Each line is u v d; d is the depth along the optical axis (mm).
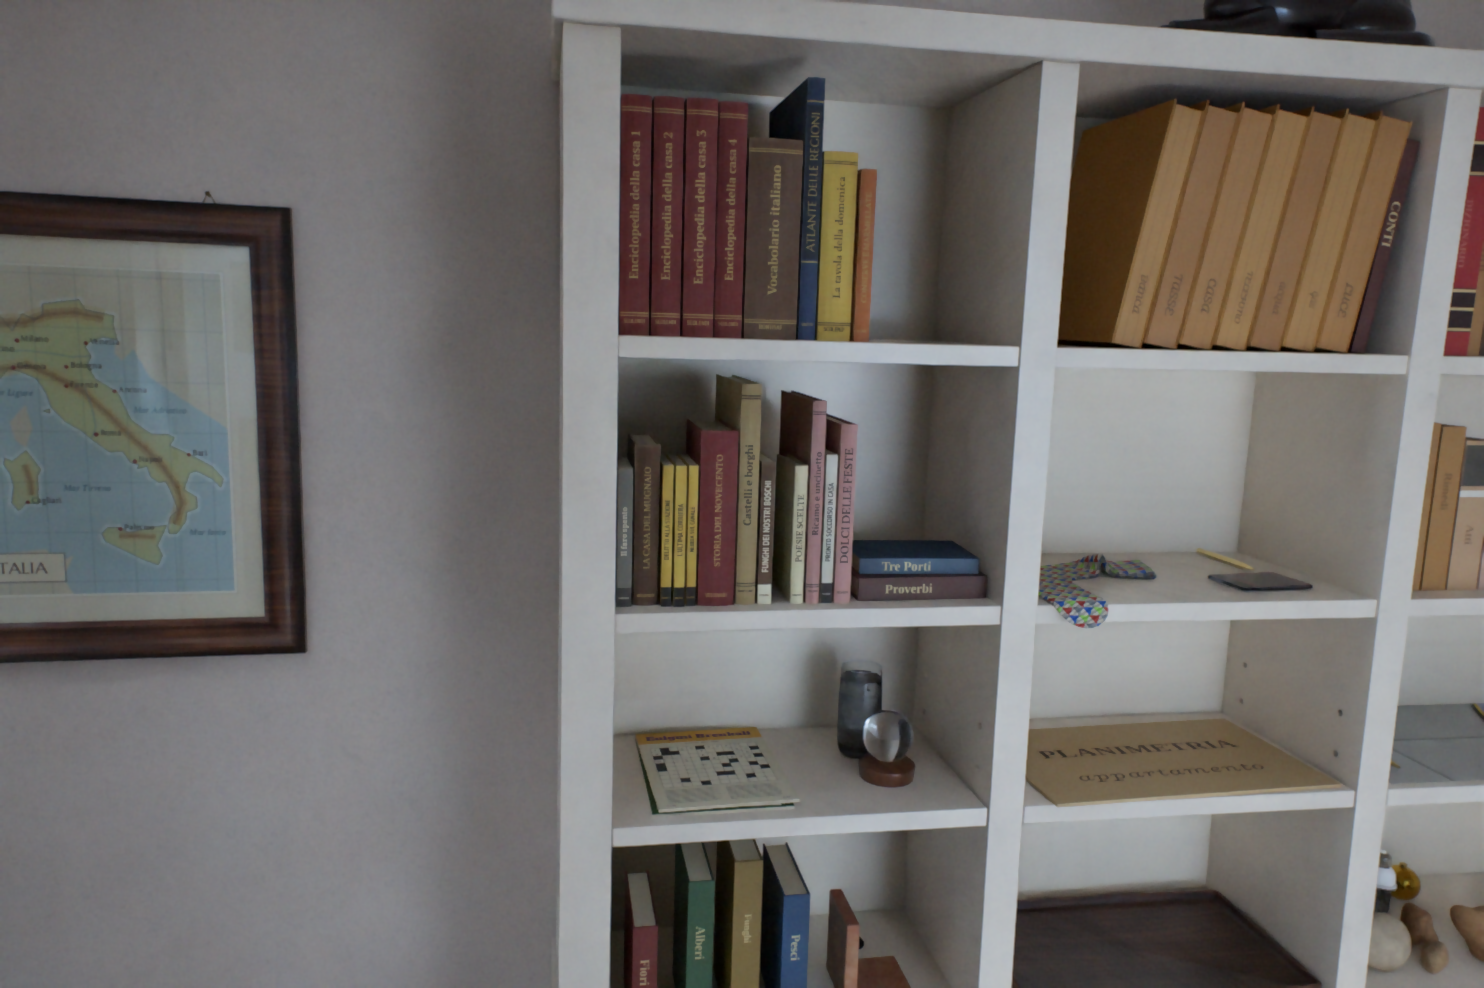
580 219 1251
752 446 1368
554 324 1585
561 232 1352
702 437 1354
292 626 1568
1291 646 1714
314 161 1492
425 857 1677
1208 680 1874
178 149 1459
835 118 1602
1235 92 1480
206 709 1581
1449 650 1955
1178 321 1447
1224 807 1545
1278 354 1450
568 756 1351
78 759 1560
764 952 1613
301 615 1569
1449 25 1775
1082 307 1529
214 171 1471
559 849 1386
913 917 1781
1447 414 1877
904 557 1464
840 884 1805
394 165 1511
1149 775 1590
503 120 1528
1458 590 1615
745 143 1314
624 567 1363
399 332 1547
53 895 1583
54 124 1429
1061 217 1359
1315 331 1487
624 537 1357
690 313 1323
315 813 1635
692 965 1472
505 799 1686
